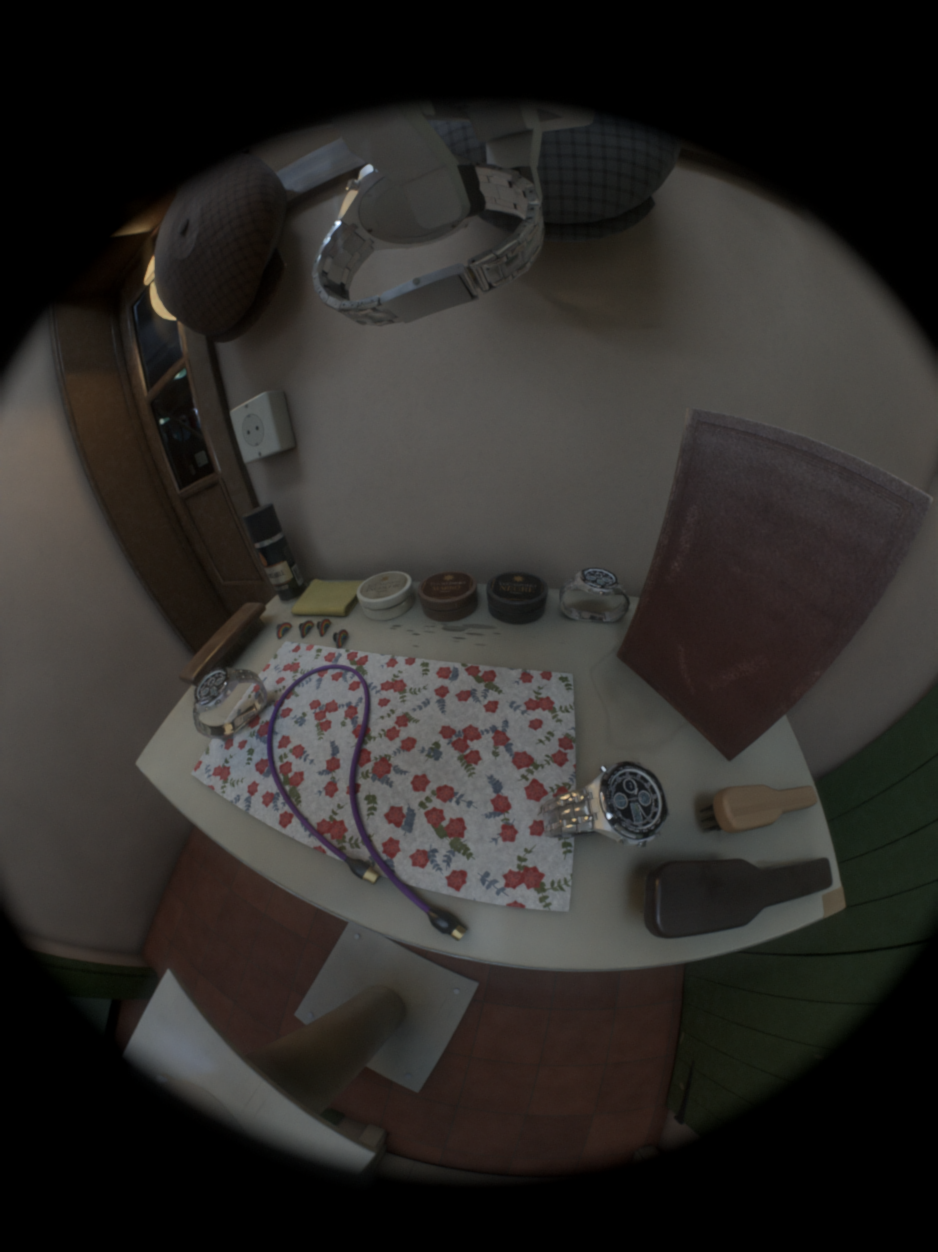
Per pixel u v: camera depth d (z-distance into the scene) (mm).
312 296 155
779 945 190
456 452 287
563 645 303
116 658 523
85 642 406
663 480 256
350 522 373
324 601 381
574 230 78
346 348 207
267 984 386
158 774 183
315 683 275
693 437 129
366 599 337
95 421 242
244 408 228
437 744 221
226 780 188
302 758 211
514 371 214
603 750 210
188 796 173
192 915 483
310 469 321
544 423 248
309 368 222
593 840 159
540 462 279
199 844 709
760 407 159
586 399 220
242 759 206
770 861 112
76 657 374
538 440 262
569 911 127
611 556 338
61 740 294
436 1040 330
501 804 182
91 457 280
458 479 310
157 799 622
